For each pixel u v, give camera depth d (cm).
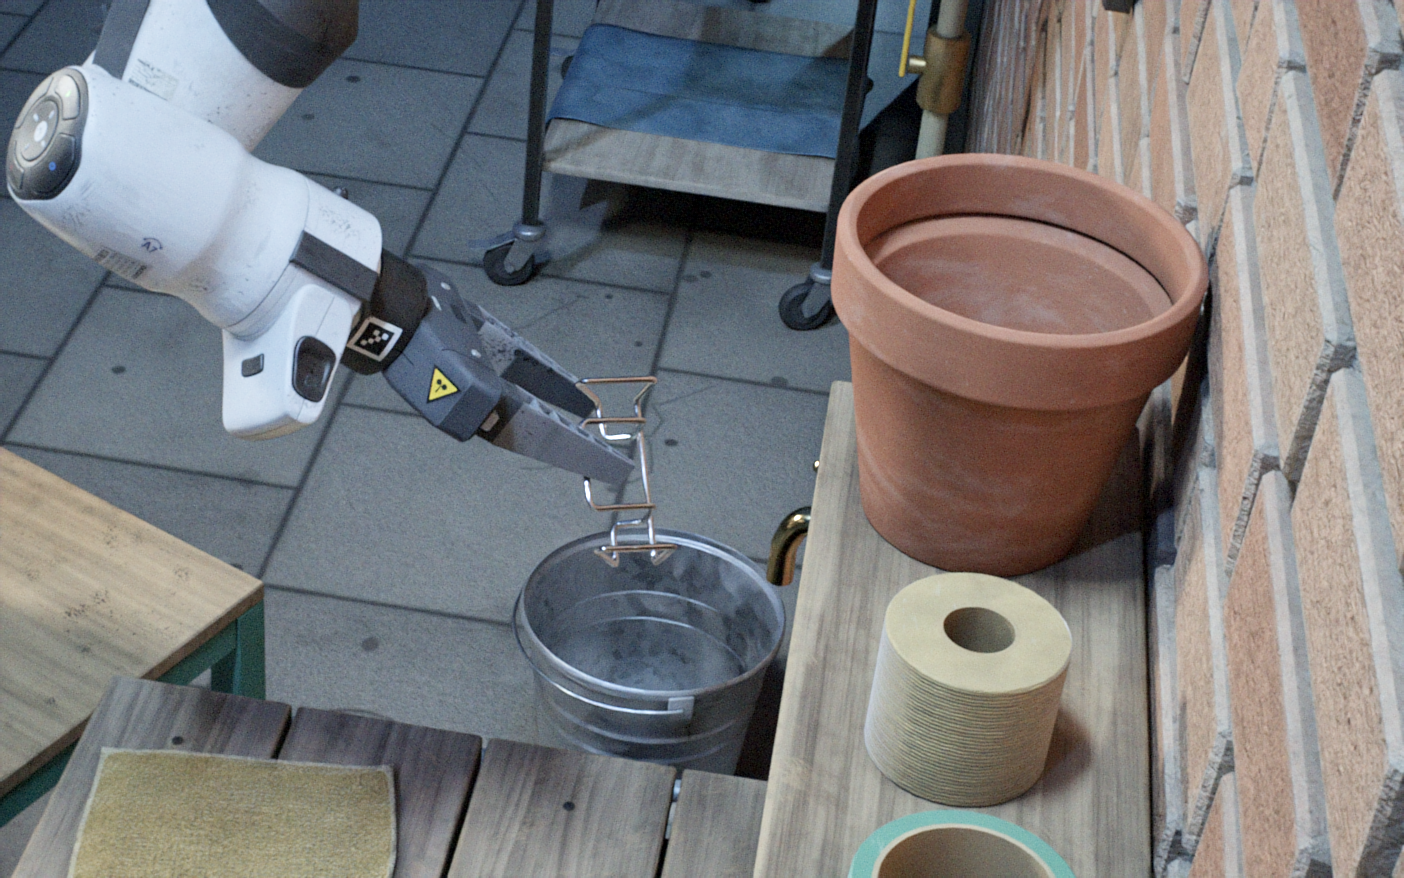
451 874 150.7
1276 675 75.2
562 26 426.9
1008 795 93.4
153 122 115.2
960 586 94.7
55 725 168.7
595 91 363.0
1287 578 78.0
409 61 410.5
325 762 157.7
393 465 316.0
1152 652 102.9
